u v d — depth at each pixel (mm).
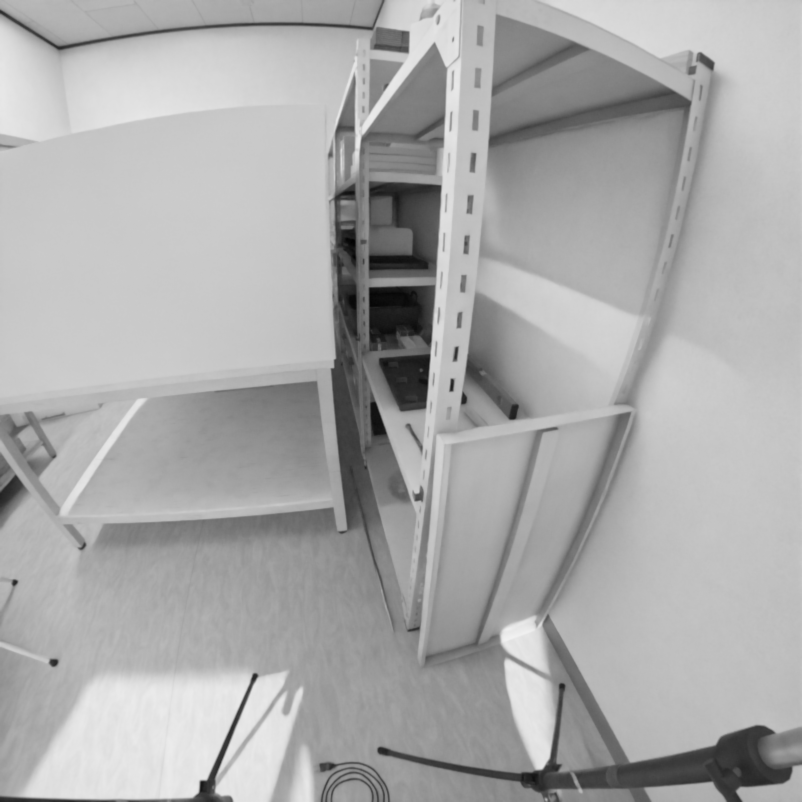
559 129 634
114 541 1141
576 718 693
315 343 863
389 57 834
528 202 863
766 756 119
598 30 262
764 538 346
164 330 740
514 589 823
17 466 810
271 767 592
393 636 956
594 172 606
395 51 910
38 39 1383
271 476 1272
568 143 655
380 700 777
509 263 1021
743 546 379
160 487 1162
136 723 613
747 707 318
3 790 376
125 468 1229
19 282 561
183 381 828
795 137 240
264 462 1339
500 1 236
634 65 290
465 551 679
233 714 697
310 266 757
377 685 815
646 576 578
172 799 280
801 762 100
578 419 561
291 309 801
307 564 1181
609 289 644
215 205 630
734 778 122
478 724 712
